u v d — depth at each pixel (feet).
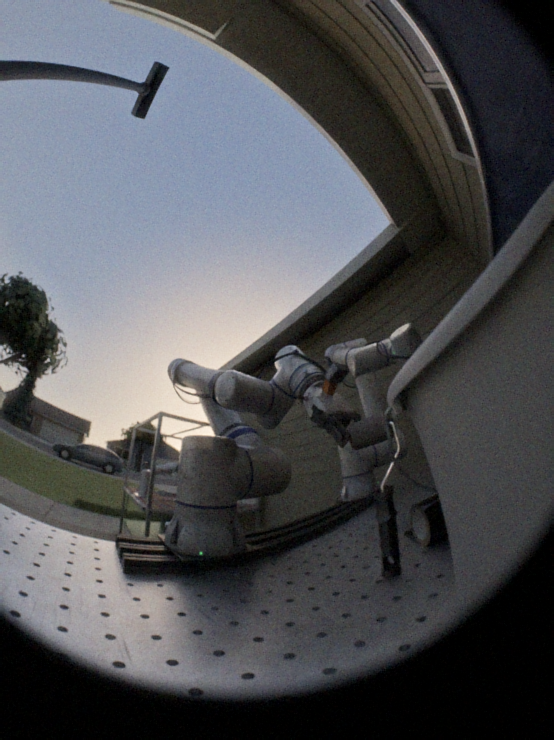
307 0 1.163
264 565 0.739
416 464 2.799
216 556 0.743
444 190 2.945
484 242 2.437
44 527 0.503
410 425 3.448
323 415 1.233
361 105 2.812
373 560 0.481
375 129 3.100
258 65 2.514
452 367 0.244
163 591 0.375
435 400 0.280
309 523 1.389
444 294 3.909
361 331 6.027
